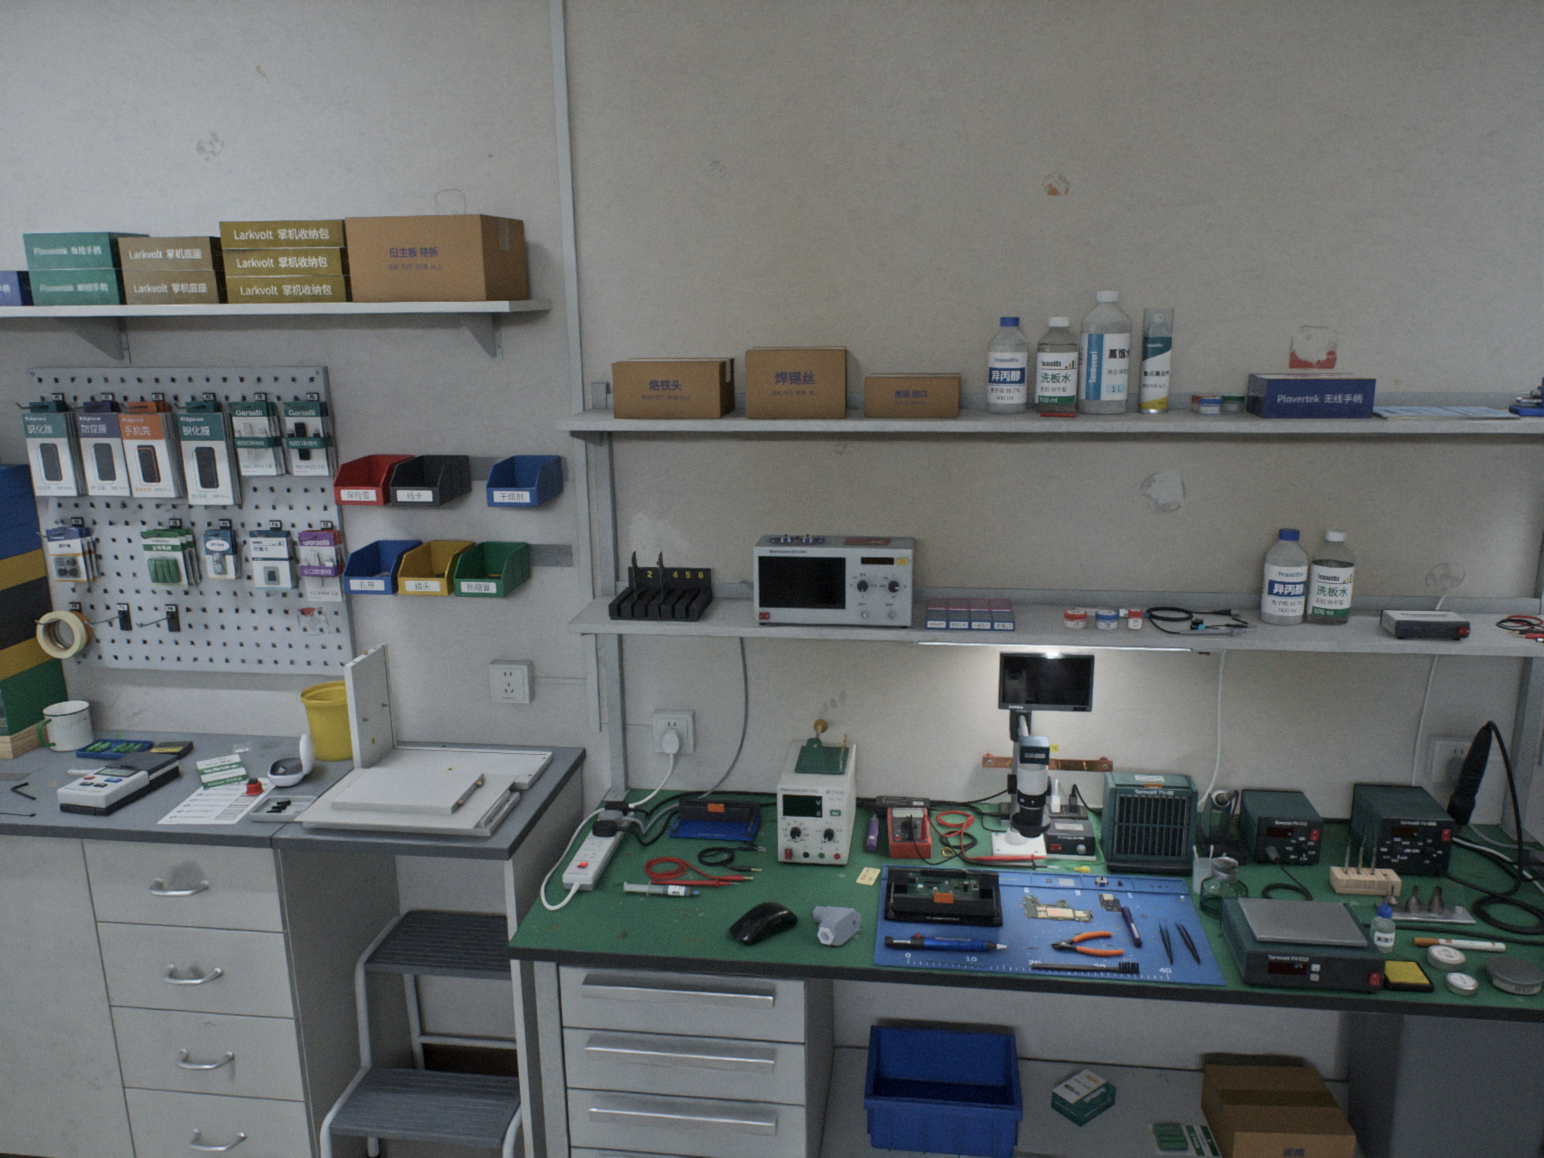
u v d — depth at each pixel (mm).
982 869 2170
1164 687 2364
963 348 2255
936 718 2441
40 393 2497
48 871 2259
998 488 2311
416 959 2449
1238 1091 2304
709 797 2512
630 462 2393
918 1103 2253
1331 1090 2455
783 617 2180
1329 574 2118
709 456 2369
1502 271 2104
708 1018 1982
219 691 2641
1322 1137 2187
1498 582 2233
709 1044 1993
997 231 2197
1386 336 2155
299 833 2163
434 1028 2785
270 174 2345
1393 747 2334
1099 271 2191
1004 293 2222
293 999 2266
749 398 2104
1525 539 2208
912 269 2232
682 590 2337
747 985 1952
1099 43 2099
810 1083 2064
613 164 2256
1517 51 2019
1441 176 2080
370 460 2447
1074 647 2368
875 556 2130
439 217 2094
